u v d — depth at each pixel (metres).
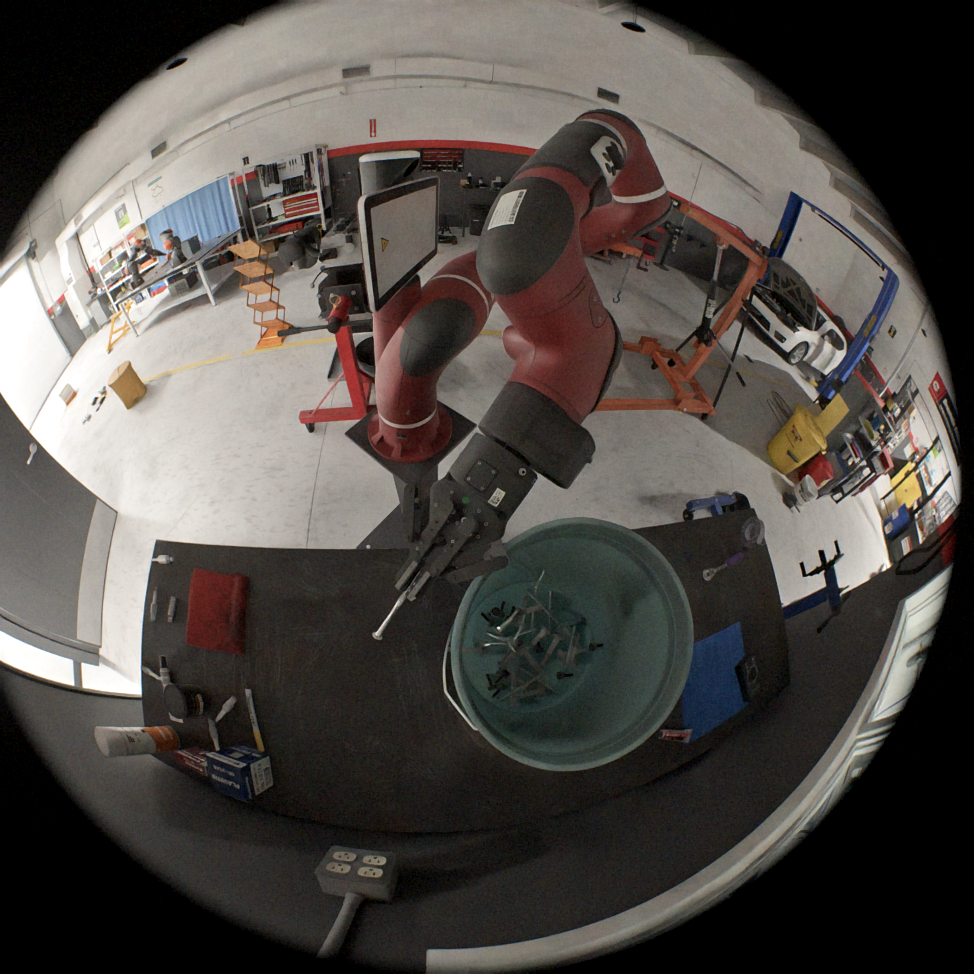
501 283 0.200
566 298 0.203
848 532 1.583
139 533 1.414
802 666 0.447
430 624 0.553
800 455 1.656
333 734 0.421
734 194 2.674
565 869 0.164
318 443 1.851
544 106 2.274
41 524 0.626
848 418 1.255
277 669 0.476
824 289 3.409
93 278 2.587
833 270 2.638
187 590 0.528
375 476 1.748
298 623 0.532
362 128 2.564
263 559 0.593
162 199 2.258
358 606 0.562
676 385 2.103
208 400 2.047
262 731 0.398
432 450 0.734
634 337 2.727
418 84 1.944
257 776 0.299
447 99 2.245
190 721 0.364
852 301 2.612
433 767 0.402
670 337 2.858
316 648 0.510
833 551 1.483
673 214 3.648
